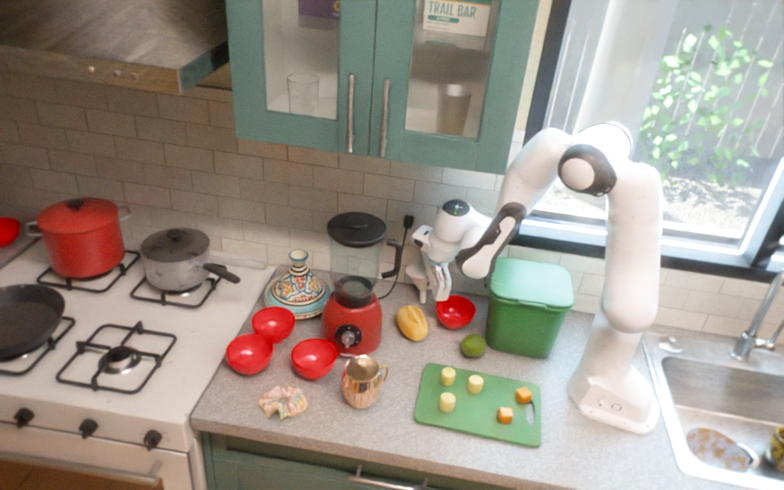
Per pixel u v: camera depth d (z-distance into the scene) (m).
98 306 1.707
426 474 1.450
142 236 1.969
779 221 1.622
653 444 1.445
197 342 1.615
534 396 1.525
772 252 1.671
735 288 1.735
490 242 1.443
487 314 1.746
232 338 1.638
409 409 1.468
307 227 1.853
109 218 1.731
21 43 1.146
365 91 1.271
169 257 1.677
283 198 1.812
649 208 1.243
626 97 4.107
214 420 1.396
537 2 1.133
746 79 5.212
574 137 1.329
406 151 1.327
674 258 1.725
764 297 1.631
